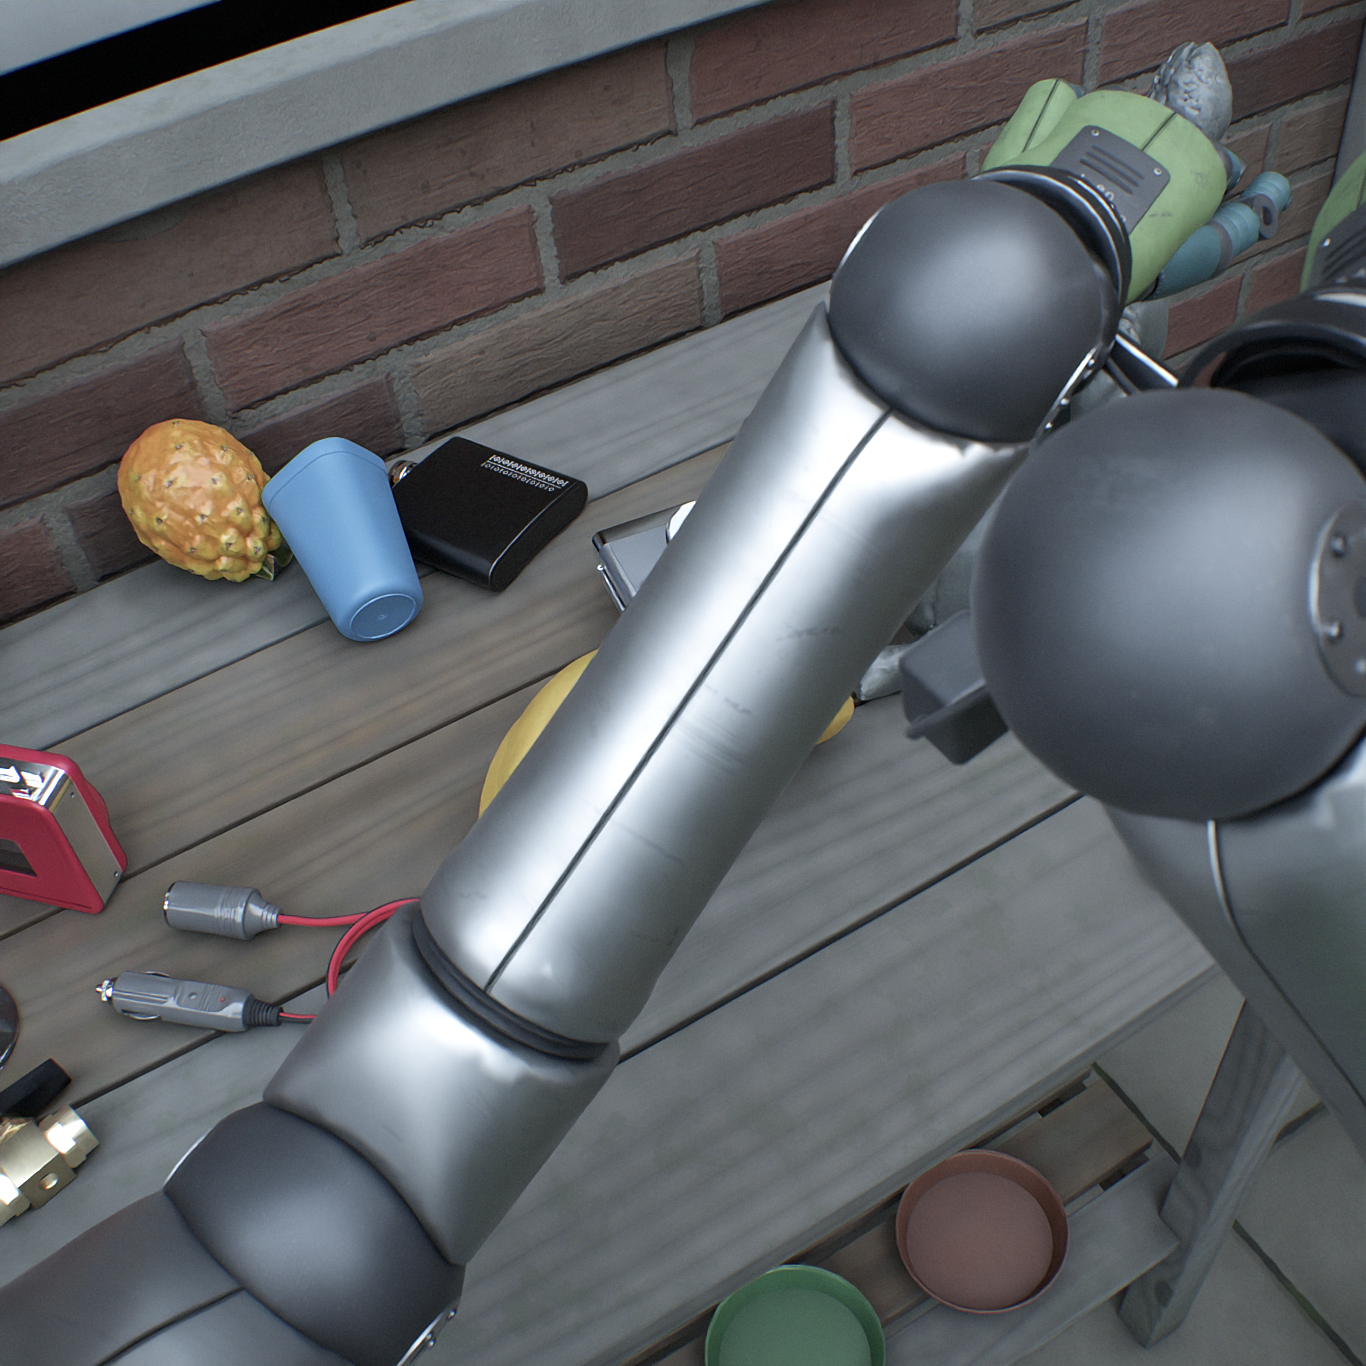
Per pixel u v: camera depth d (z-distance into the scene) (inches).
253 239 33.46
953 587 30.32
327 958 28.48
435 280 36.64
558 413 39.14
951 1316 47.06
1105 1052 26.84
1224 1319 54.73
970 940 27.82
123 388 33.96
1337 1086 12.17
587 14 32.81
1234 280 53.58
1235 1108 41.70
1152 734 9.41
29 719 33.16
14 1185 24.73
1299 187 52.30
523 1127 16.77
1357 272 12.60
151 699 33.46
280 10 32.25
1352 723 9.56
